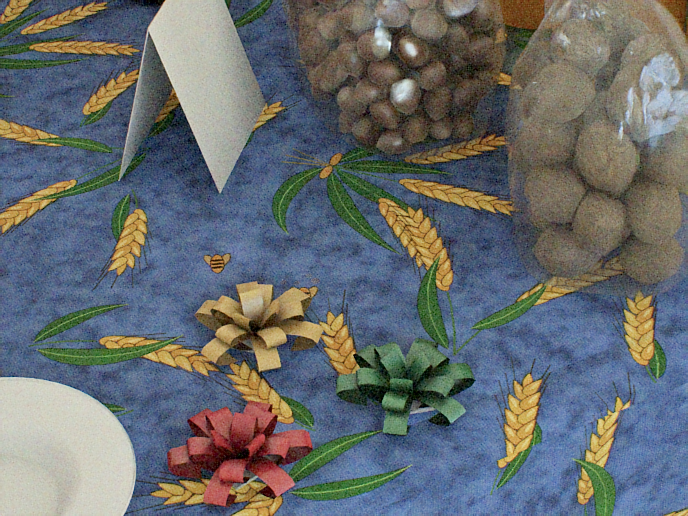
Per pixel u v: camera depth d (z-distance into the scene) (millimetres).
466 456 765
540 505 805
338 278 872
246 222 913
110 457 749
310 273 876
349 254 887
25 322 854
